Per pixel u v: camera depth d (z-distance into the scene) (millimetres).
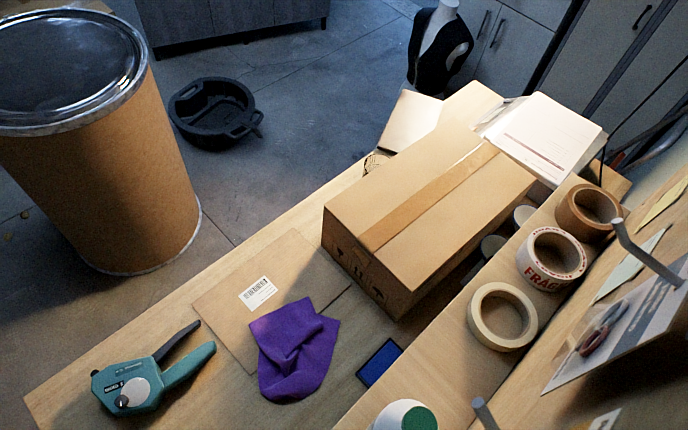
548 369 453
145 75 1346
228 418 821
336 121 2547
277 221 1081
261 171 2281
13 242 1921
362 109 2627
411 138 1267
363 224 893
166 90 2560
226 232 2052
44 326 1729
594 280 610
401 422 400
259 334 899
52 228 1978
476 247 1083
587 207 813
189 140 2290
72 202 1432
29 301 1780
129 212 1567
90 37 1380
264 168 2295
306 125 2505
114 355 865
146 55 1353
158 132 1497
